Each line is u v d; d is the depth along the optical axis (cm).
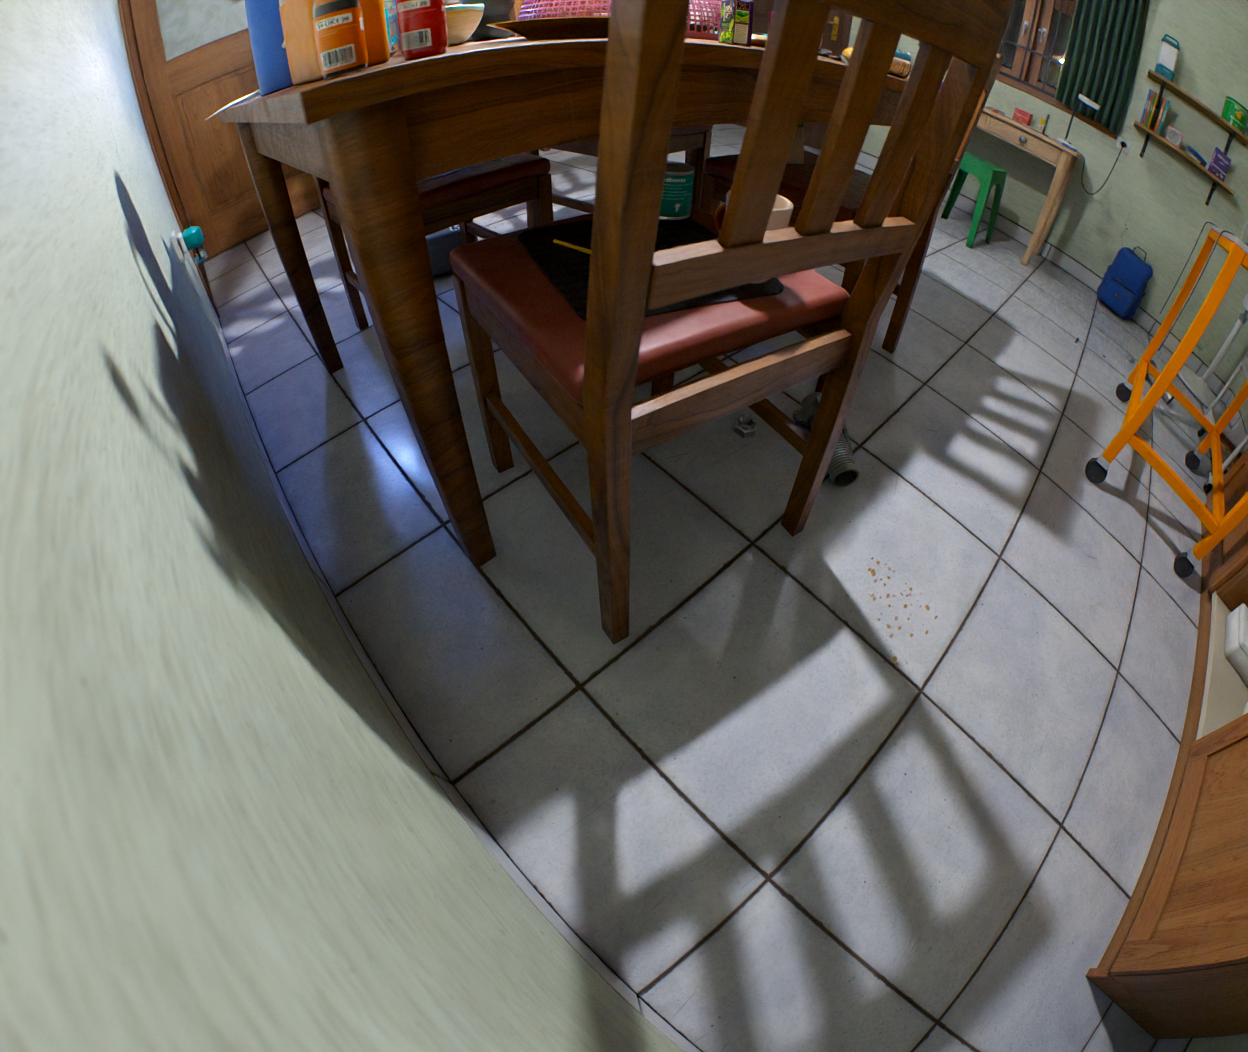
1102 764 63.4
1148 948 31.0
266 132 56.9
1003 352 139.1
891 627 82.4
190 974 6.3
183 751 13.4
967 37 23.1
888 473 103.6
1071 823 58.2
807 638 81.6
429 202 84.7
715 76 51.1
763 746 71.4
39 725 6.8
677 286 36.0
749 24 44.9
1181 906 31.1
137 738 11.1
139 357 30.9
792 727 72.9
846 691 76.0
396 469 101.9
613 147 25.6
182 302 68.9
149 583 18.0
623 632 79.6
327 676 43.3
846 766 68.9
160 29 86.2
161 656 15.8
